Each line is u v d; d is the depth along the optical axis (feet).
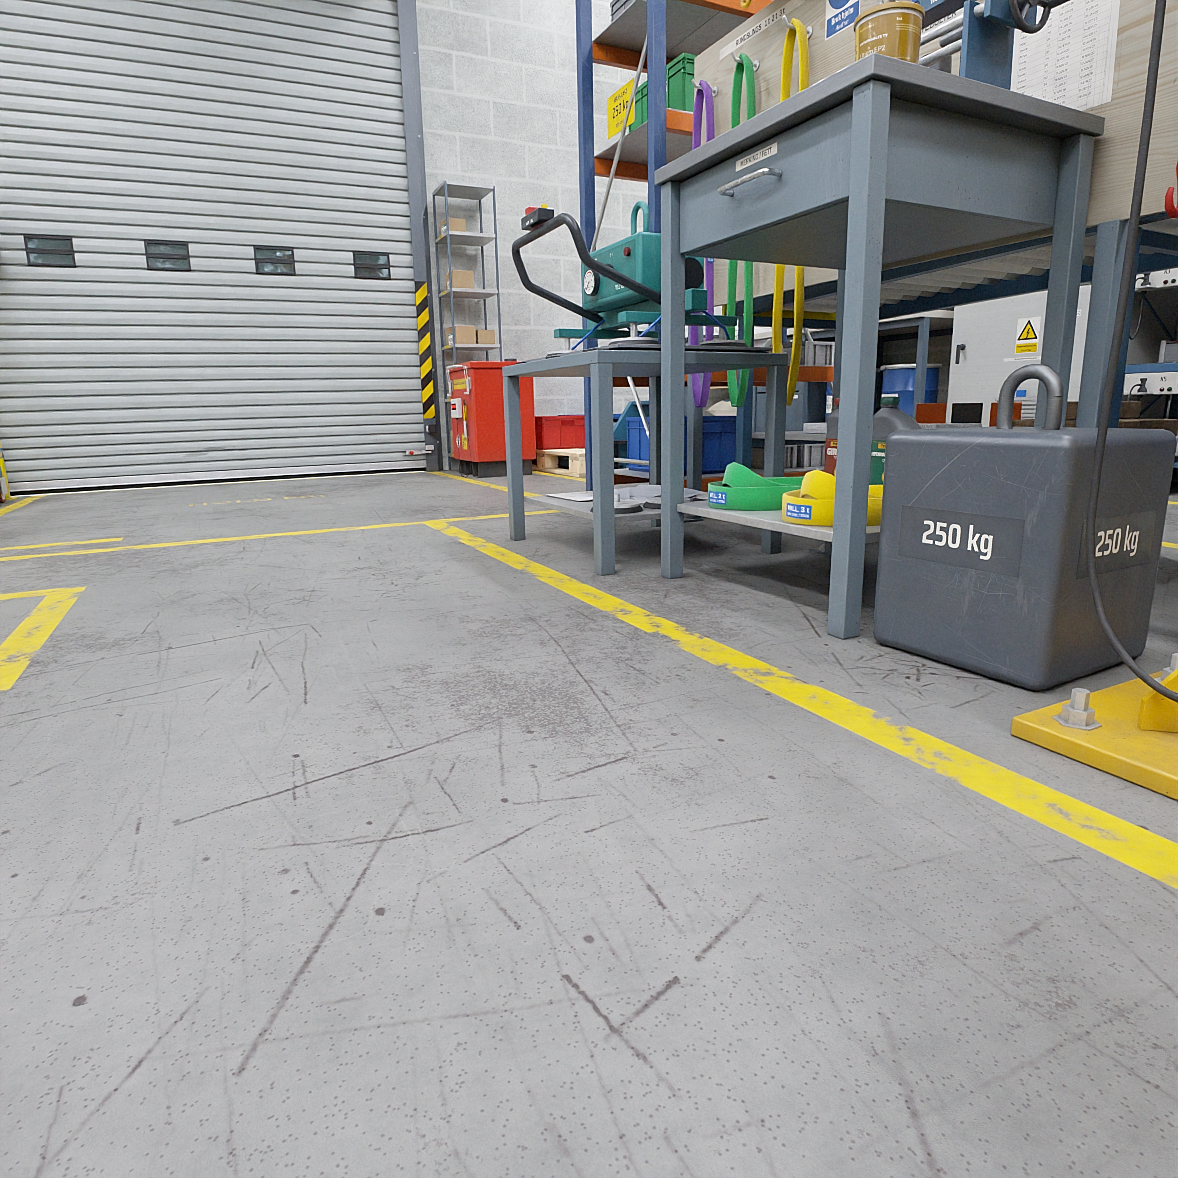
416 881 2.129
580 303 18.485
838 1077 1.463
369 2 14.952
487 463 15.442
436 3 15.687
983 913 1.930
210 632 4.673
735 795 2.568
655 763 2.816
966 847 2.225
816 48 6.296
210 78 14.051
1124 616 3.587
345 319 16.012
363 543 7.824
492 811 2.500
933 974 1.726
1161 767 2.499
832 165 3.964
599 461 5.821
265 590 5.787
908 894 2.018
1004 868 2.116
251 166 14.662
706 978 1.738
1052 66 4.601
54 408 14.052
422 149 16.152
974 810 2.428
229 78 14.188
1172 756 2.574
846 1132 1.348
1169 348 10.546
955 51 4.382
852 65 3.630
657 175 5.256
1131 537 3.471
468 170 16.687
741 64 6.936
